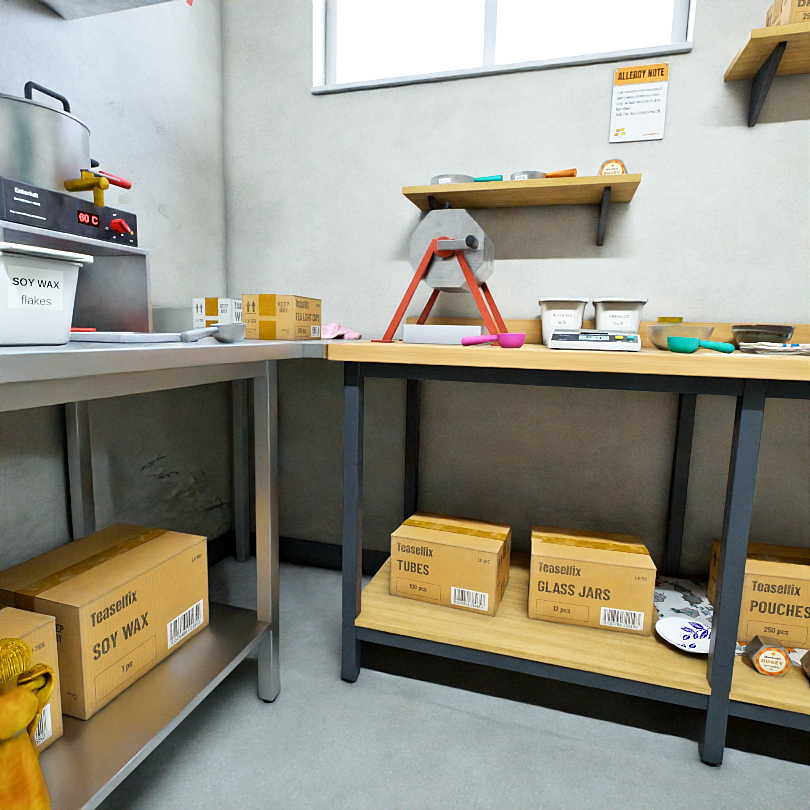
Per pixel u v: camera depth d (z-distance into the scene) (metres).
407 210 1.815
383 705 1.326
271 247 1.980
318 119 1.866
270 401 1.216
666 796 1.083
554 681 1.433
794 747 1.222
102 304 1.235
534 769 1.142
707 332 1.233
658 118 1.558
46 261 0.721
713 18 1.495
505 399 1.798
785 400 1.560
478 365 1.145
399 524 1.969
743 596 1.296
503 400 1.800
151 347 0.791
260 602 1.285
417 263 1.414
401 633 1.336
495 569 1.379
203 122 1.871
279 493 2.104
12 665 0.717
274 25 1.870
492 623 1.367
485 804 1.055
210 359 0.921
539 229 1.699
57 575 1.033
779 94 1.472
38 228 0.941
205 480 2.007
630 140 1.586
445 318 1.801
